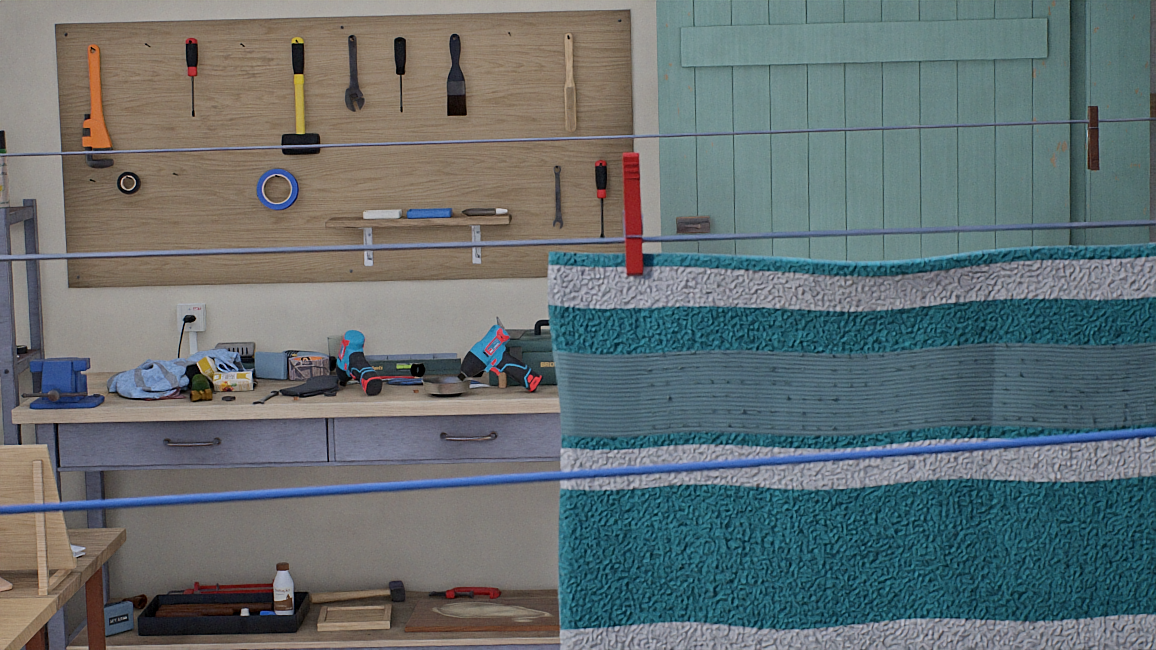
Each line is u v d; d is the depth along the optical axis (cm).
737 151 609.2
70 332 670.7
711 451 144.1
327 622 632.1
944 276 141.5
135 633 633.7
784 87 606.9
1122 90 607.1
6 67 661.8
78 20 659.8
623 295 142.9
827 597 145.1
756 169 609.6
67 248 666.1
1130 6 604.5
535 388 613.9
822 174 609.5
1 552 453.1
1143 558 144.5
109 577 679.2
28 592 442.2
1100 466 143.9
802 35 603.6
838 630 145.3
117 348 671.0
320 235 664.3
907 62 605.5
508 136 659.9
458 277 665.0
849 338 143.2
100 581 493.8
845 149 609.4
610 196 661.4
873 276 141.2
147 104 660.7
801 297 142.5
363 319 668.6
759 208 610.9
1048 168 608.2
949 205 609.8
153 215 664.5
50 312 670.1
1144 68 606.3
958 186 609.3
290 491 104.1
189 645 620.9
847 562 144.9
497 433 612.0
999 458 143.9
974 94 606.2
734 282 142.7
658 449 144.1
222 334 669.9
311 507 675.6
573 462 144.2
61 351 671.4
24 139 664.2
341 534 676.4
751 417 143.8
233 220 664.3
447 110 655.3
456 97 654.9
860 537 144.7
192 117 660.9
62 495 676.5
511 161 660.7
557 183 658.2
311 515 675.9
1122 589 144.7
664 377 143.6
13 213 641.6
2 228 632.8
